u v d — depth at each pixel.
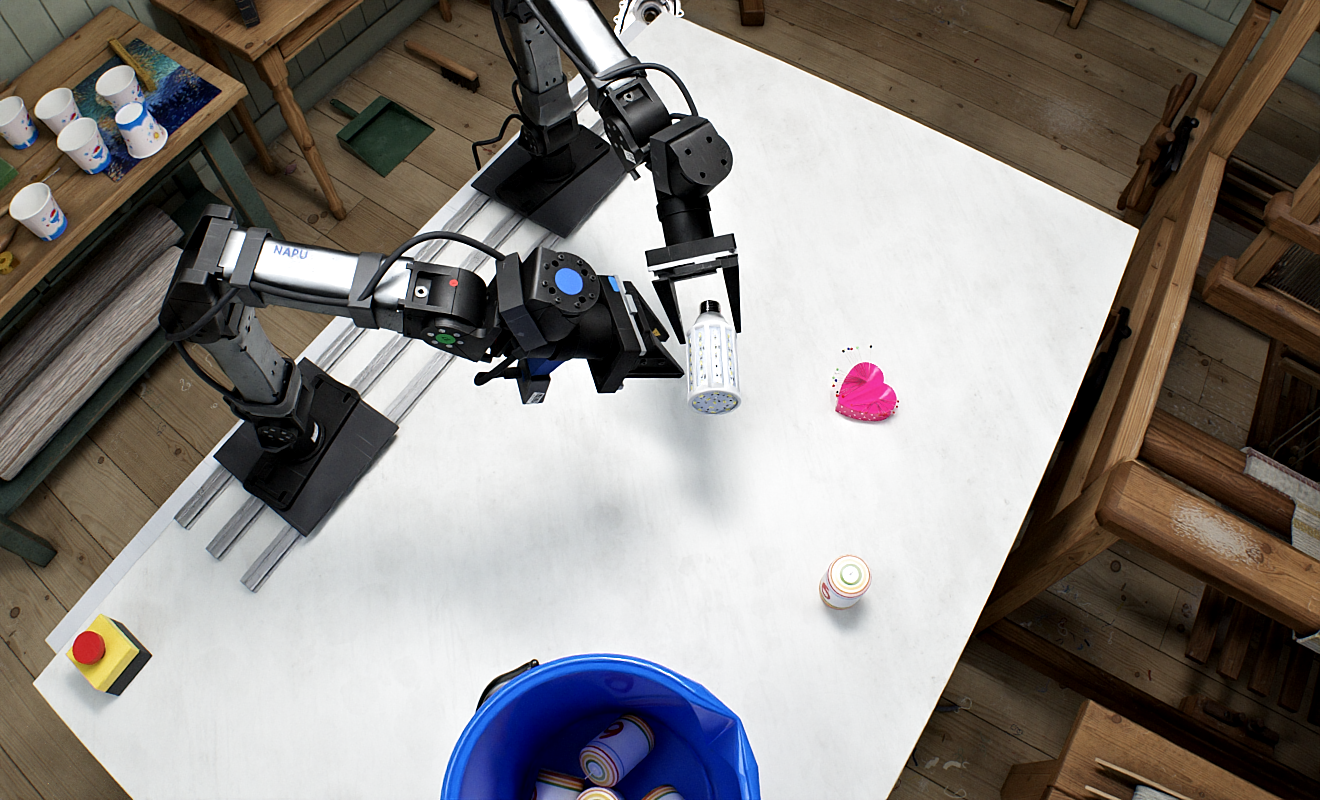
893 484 1.106
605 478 1.106
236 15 1.889
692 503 1.089
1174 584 1.878
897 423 1.156
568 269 0.768
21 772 1.554
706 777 0.894
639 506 1.086
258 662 0.952
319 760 0.893
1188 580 1.882
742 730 0.704
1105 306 1.266
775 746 0.922
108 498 1.943
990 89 2.797
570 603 1.013
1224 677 1.575
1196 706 1.645
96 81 1.737
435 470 1.105
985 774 1.652
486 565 1.037
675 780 0.893
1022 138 2.675
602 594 1.021
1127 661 1.779
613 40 0.974
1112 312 1.549
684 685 0.721
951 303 1.265
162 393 2.115
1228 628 1.634
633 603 1.015
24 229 1.505
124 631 0.938
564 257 0.773
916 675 0.968
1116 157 2.643
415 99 2.724
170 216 2.223
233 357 0.840
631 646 0.986
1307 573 1.020
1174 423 1.579
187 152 1.756
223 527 1.028
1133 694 1.586
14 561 1.830
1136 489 1.095
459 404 1.160
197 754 0.884
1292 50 1.395
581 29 0.965
